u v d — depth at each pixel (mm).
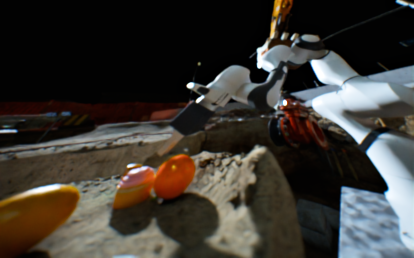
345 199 342
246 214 137
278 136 1333
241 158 243
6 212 124
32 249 133
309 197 1307
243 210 144
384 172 253
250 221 129
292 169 1888
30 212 129
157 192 194
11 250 115
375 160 266
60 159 685
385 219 269
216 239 126
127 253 120
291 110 1359
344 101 330
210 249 116
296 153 2090
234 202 162
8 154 667
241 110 3706
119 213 179
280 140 1325
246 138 2150
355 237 237
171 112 5687
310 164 1960
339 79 364
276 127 1401
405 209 220
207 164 303
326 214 1021
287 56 488
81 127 3256
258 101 291
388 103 259
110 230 149
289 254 111
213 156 337
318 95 3745
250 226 125
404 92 250
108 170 711
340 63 406
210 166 292
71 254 124
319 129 1304
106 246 129
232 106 5372
